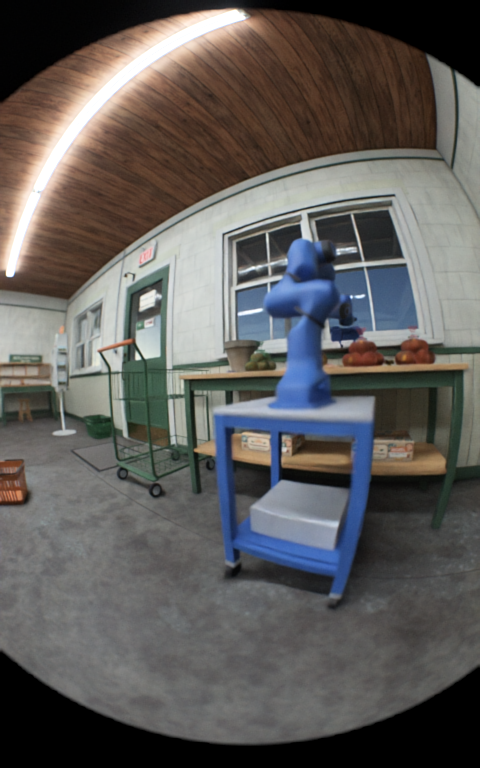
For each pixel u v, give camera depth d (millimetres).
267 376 1111
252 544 613
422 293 1174
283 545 584
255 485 1479
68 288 3656
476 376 977
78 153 906
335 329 1264
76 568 504
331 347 1432
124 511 1041
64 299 4109
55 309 3926
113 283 2946
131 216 2120
